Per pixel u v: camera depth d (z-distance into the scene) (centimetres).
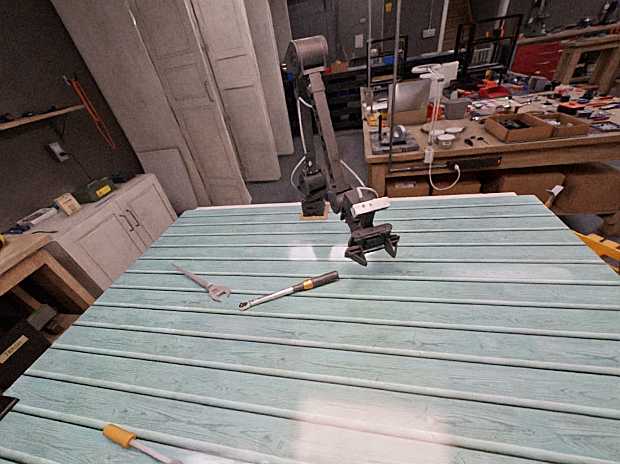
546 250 72.5
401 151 171.7
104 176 221.8
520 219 84.5
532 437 42.1
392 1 475.5
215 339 66.6
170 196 268.3
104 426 54.0
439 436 44.0
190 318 73.5
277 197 316.0
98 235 163.5
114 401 57.9
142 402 56.7
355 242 65.9
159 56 194.3
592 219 200.3
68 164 194.5
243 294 77.6
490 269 70.3
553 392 46.4
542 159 161.3
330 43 524.9
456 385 49.7
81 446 51.6
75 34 195.4
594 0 435.0
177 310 76.7
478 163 165.8
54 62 186.8
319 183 94.2
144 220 198.7
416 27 492.4
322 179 93.8
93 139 213.2
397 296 68.2
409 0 471.1
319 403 51.0
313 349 60.1
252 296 76.4
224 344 65.0
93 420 55.3
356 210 60.1
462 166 168.6
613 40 333.5
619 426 41.4
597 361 49.1
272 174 345.4
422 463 41.7
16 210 164.4
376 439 45.1
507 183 179.1
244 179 358.9
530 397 46.3
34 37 175.5
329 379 54.3
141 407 55.9
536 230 79.3
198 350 64.8
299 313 68.8
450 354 54.4
